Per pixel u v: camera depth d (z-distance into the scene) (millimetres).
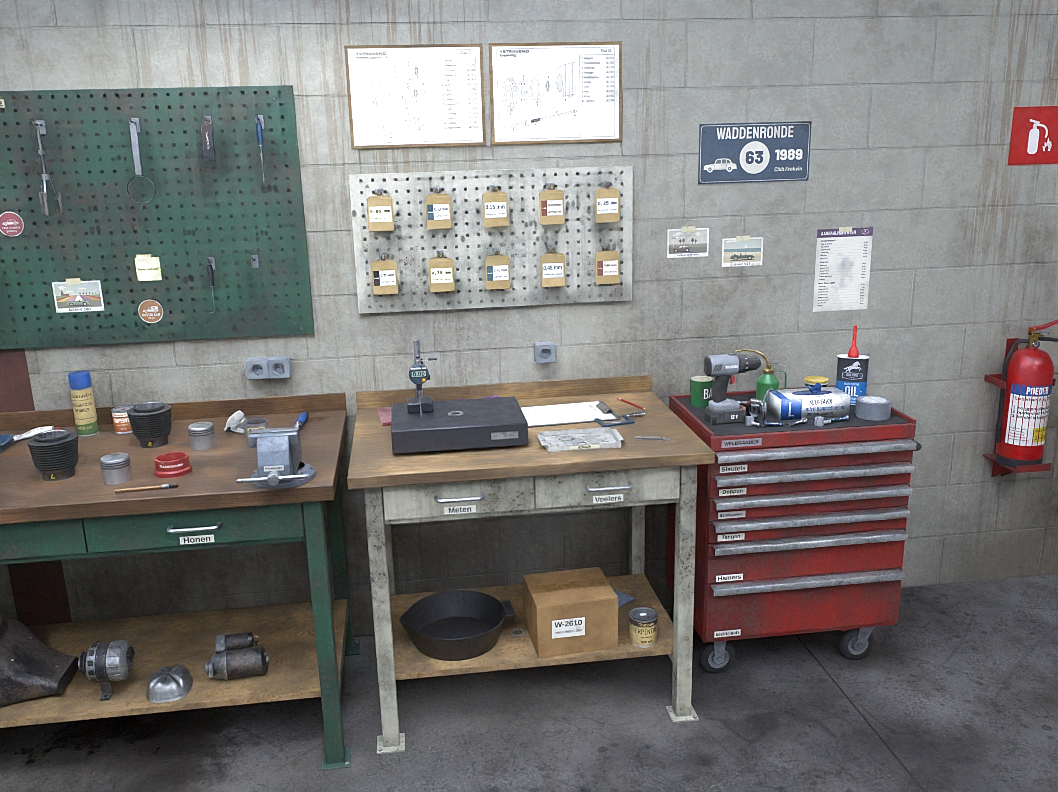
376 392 3198
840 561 3055
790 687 3087
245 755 2817
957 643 3322
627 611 3161
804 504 2982
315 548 2575
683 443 2756
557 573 3054
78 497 2458
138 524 2491
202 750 2846
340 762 2764
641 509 3368
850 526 3025
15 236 2938
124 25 2839
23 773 2763
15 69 2832
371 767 2748
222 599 3370
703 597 3052
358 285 3118
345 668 3271
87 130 2884
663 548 3550
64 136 2880
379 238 3087
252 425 2907
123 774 2747
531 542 3471
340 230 3083
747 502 2915
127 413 2820
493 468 2598
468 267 3151
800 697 3030
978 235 3384
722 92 3128
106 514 2436
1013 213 3379
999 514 3707
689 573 2806
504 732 2893
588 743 2829
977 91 3242
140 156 2924
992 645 3303
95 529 2479
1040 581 3758
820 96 3175
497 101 3035
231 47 2894
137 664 2918
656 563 3563
